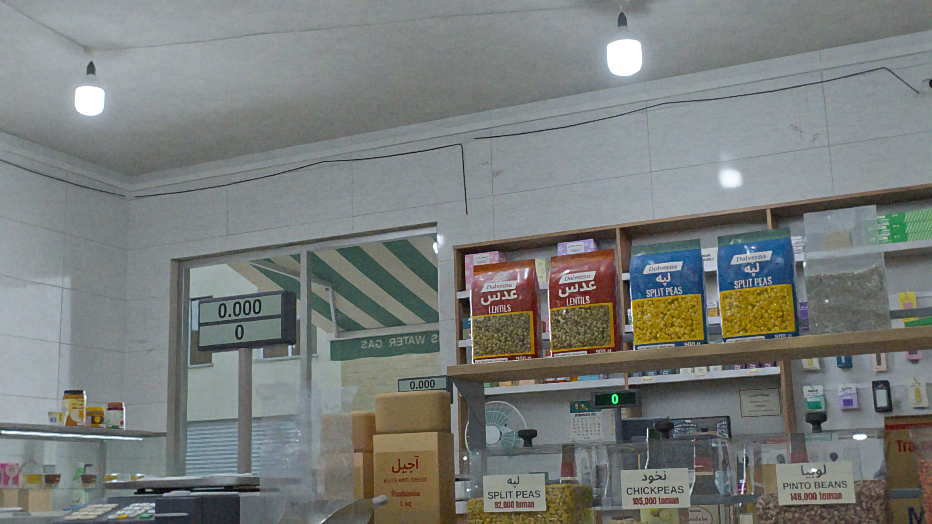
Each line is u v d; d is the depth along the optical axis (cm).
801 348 174.6
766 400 546.0
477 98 621.9
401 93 610.8
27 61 551.5
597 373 202.0
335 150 678.6
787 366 535.5
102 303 711.2
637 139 599.9
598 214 602.0
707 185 579.2
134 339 722.8
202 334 232.4
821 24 535.1
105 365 707.3
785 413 521.6
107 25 513.2
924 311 181.4
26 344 651.1
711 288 567.7
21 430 387.5
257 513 200.4
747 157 572.8
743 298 184.1
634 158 598.8
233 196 708.8
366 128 666.6
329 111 635.7
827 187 553.2
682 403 563.8
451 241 637.0
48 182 681.0
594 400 404.4
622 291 565.6
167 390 704.8
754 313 182.7
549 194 616.3
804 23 533.5
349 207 670.4
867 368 529.3
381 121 655.1
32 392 651.0
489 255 604.4
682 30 537.8
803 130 563.0
